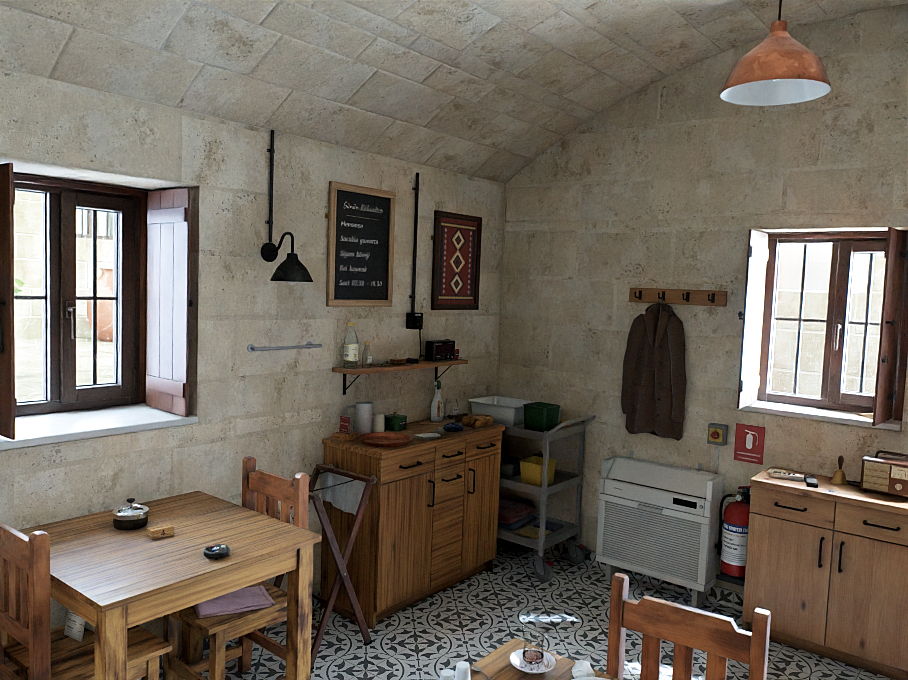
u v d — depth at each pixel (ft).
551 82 12.542
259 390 11.106
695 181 13.158
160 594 7.223
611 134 14.148
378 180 12.729
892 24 11.174
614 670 6.364
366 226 12.515
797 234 12.511
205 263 10.225
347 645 11.085
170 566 7.610
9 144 8.195
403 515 11.874
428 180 13.755
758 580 11.653
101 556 7.807
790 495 11.308
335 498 11.682
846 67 11.586
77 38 8.137
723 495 13.042
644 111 13.709
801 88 7.268
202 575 7.460
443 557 12.792
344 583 10.632
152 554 7.916
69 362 10.132
